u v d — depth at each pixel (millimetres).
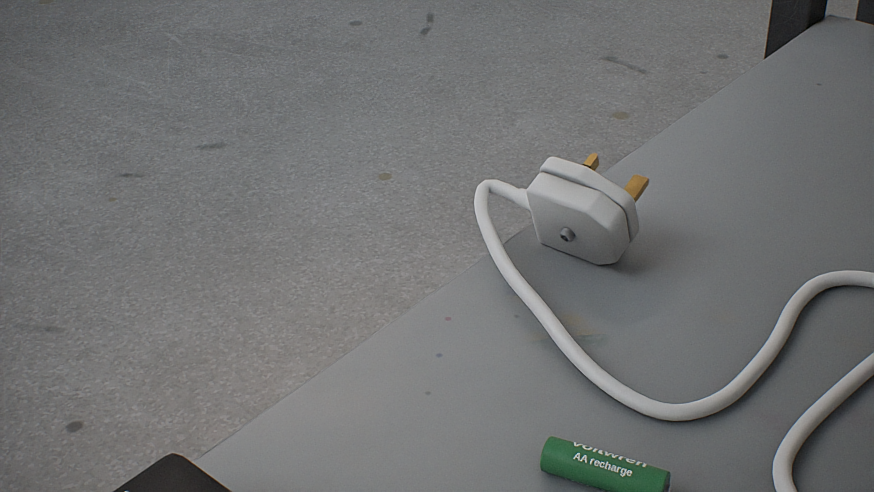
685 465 460
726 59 1272
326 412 493
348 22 1387
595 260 572
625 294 556
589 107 1187
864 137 675
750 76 746
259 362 864
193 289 944
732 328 532
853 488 448
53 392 843
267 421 489
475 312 547
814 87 730
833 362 510
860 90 725
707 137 681
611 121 1161
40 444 798
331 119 1182
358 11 1414
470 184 1068
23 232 1022
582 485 453
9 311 926
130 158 1127
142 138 1160
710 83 1225
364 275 953
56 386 848
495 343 528
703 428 478
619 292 557
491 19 1382
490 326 538
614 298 553
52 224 1032
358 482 458
